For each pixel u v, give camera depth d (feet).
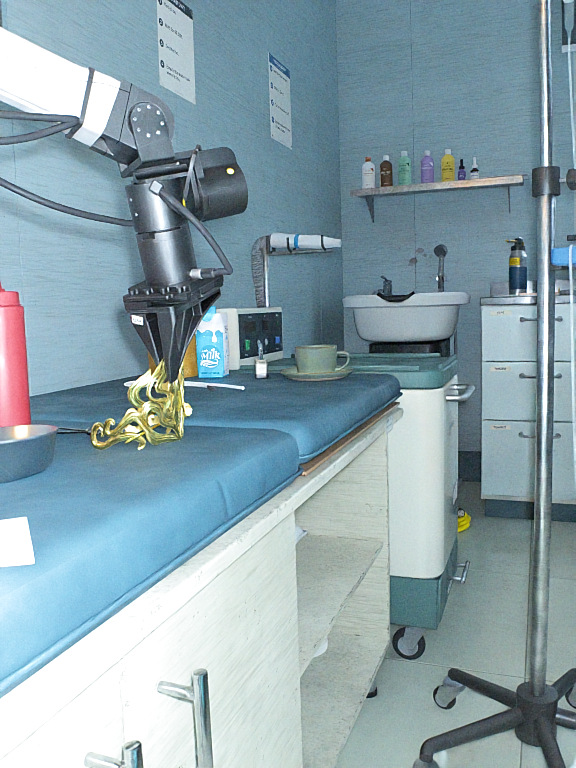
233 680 2.160
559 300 7.652
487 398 8.114
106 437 2.543
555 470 7.933
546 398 3.542
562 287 9.376
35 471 1.953
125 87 2.051
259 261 6.269
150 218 2.169
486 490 8.254
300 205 8.697
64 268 4.378
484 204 9.696
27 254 4.052
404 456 4.861
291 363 5.730
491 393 8.090
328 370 4.254
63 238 4.363
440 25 9.587
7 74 1.915
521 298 7.798
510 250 9.649
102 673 1.426
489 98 9.483
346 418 3.254
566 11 8.907
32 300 4.101
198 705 1.671
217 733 2.052
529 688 3.798
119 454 2.232
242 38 6.938
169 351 2.260
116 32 4.856
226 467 2.086
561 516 8.219
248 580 2.267
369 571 4.725
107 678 1.516
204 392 3.815
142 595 1.690
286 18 8.139
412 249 10.147
